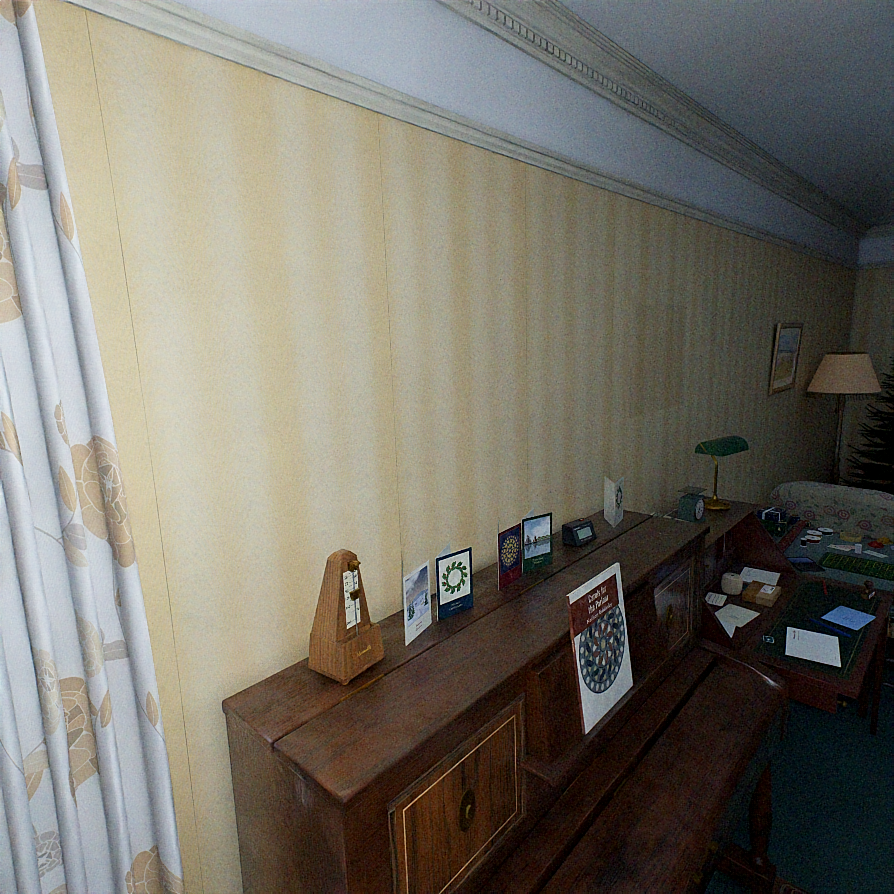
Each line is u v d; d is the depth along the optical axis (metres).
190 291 0.957
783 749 2.567
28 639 0.761
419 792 0.948
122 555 0.763
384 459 1.310
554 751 1.168
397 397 1.321
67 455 0.696
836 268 4.725
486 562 1.635
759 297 3.292
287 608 1.158
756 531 2.612
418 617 1.236
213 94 0.956
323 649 1.092
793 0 1.518
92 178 0.843
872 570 2.717
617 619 1.360
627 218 2.048
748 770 1.497
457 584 1.320
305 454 1.152
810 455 4.747
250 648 1.106
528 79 1.558
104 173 0.853
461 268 1.437
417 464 1.390
